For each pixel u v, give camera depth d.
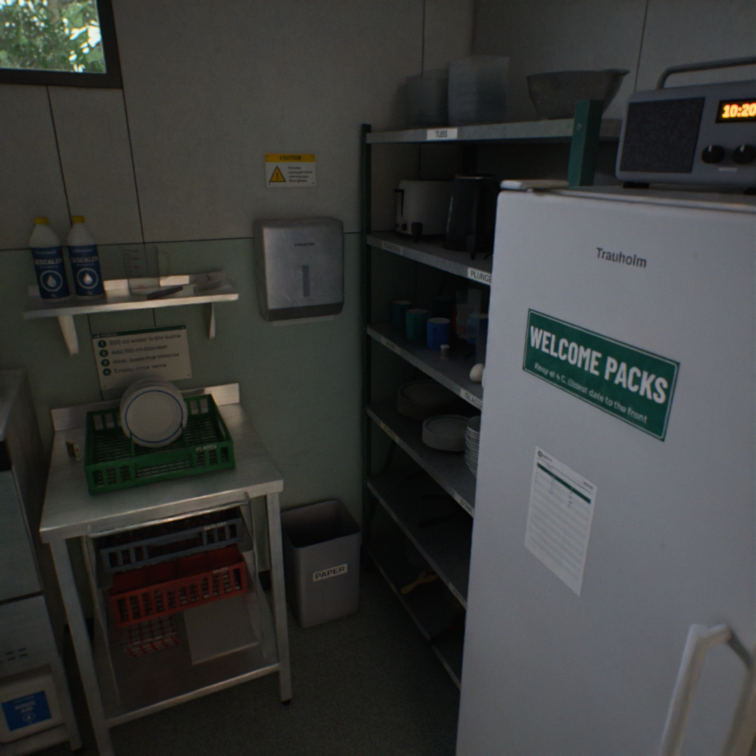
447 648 2.073
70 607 1.569
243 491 1.642
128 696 1.814
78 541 2.137
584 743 1.008
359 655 2.217
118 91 1.731
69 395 1.957
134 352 1.989
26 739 1.797
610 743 0.946
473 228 1.736
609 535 0.880
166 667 1.917
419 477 2.510
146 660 1.943
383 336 2.113
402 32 2.007
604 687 0.939
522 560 1.102
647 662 0.846
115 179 1.803
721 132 0.866
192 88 1.807
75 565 2.162
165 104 1.791
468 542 1.893
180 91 1.796
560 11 1.711
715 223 0.655
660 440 0.767
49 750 1.858
